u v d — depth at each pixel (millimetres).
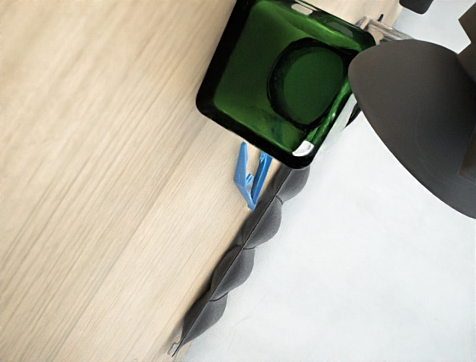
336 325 577
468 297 551
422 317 557
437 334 549
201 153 129
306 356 576
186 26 76
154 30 68
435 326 552
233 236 320
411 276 570
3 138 51
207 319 324
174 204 133
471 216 54
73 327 112
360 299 577
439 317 553
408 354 552
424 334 553
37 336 94
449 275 561
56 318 98
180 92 90
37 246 72
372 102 54
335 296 584
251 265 356
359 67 59
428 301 560
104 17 55
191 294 293
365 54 61
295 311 591
